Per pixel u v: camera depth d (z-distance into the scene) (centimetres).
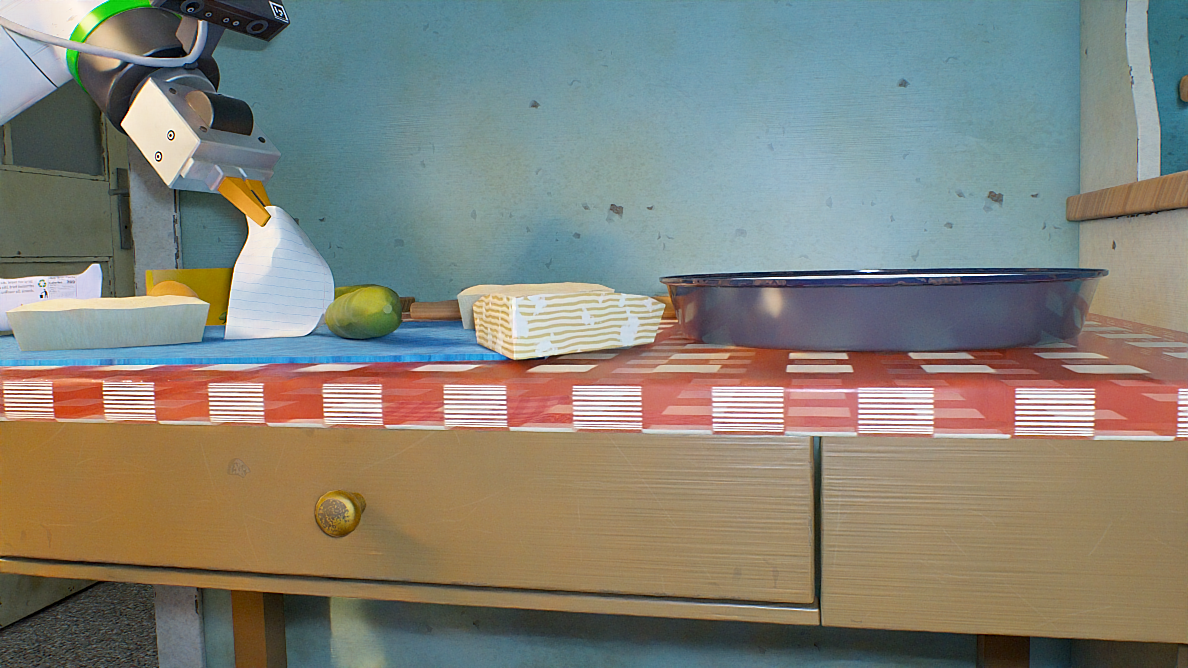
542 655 126.1
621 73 117.9
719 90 115.5
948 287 54.2
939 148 110.5
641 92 117.6
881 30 110.9
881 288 54.6
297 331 76.0
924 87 110.4
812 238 114.5
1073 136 107.3
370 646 131.5
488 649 127.7
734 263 116.7
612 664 124.1
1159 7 103.1
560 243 121.3
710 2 114.9
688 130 116.7
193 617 135.8
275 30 80.9
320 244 128.5
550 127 120.4
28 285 81.5
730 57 114.9
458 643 128.6
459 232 124.1
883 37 110.9
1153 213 84.1
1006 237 109.7
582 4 118.3
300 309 76.6
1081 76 105.6
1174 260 79.2
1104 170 97.9
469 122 122.6
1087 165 103.9
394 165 125.3
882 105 111.5
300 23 126.7
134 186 132.5
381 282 127.0
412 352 59.4
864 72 111.7
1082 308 59.6
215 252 132.1
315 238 128.6
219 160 75.0
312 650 133.6
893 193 112.0
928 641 115.1
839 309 55.9
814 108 113.2
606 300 58.5
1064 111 107.3
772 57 113.8
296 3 126.6
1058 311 57.3
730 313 60.6
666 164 117.6
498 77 121.4
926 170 111.0
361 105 125.7
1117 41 93.0
